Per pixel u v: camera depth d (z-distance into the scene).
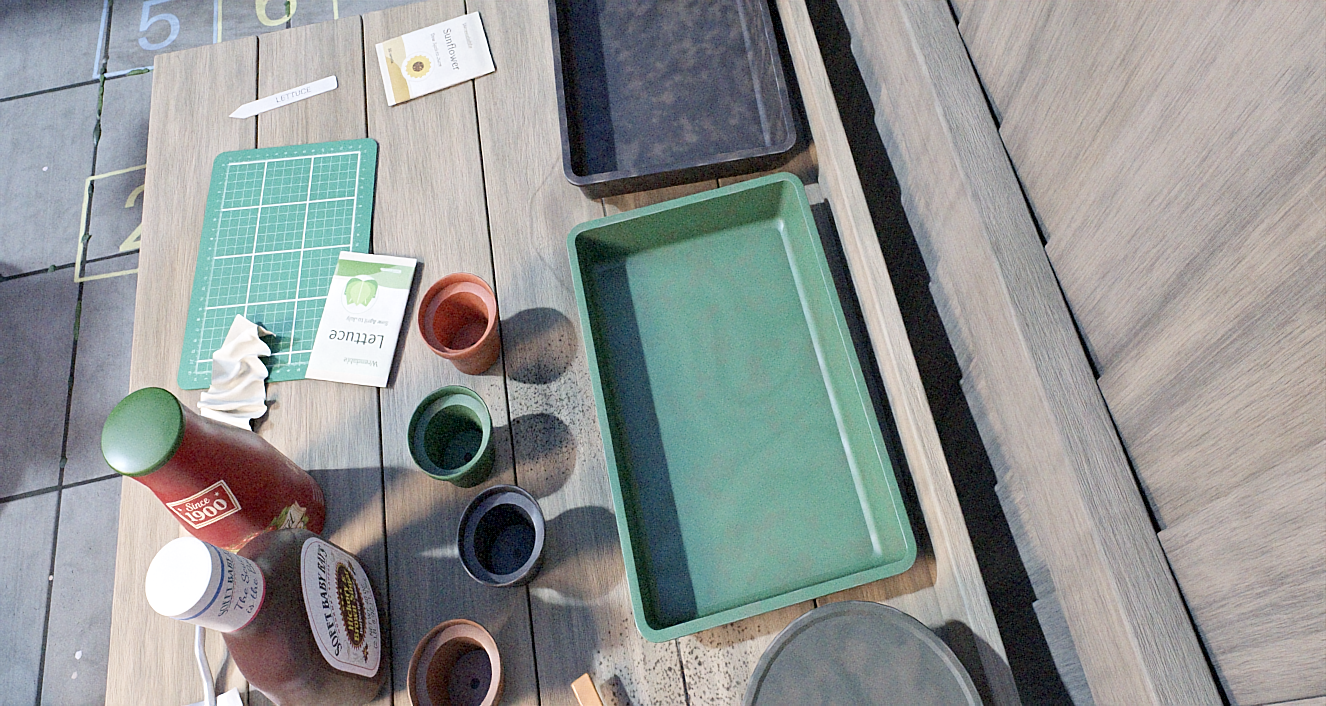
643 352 0.784
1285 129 0.365
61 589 1.573
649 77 0.904
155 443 0.546
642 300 0.804
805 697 0.559
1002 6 0.580
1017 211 0.580
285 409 0.779
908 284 0.867
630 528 0.685
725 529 0.719
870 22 0.724
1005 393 0.582
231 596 0.502
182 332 0.812
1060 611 0.640
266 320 0.811
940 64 0.630
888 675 0.562
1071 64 0.509
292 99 0.912
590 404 0.770
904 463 0.720
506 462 0.752
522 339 0.797
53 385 1.733
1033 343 0.543
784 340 0.783
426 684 0.634
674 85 0.899
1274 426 0.401
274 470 0.650
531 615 0.714
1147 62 0.448
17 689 1.510
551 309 0.808
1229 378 0.422
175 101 0.919
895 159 0.843
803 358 0.776
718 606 0.695
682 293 0.806
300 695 0.573
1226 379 0.424
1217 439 0.441
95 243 1.859
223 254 0.840
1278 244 0.372
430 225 0.848
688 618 0.690
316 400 0.781
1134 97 0.464
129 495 0.753
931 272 0.804
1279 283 0.377
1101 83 0.487
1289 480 0.388
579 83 0.905
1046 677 0.694
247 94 0.919
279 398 0.783
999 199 0.584
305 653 0.561
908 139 0.682
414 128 0.894
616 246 0.807
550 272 0.823
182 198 0.871
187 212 0.864
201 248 0.844
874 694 0.558
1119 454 0.514
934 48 0.636
